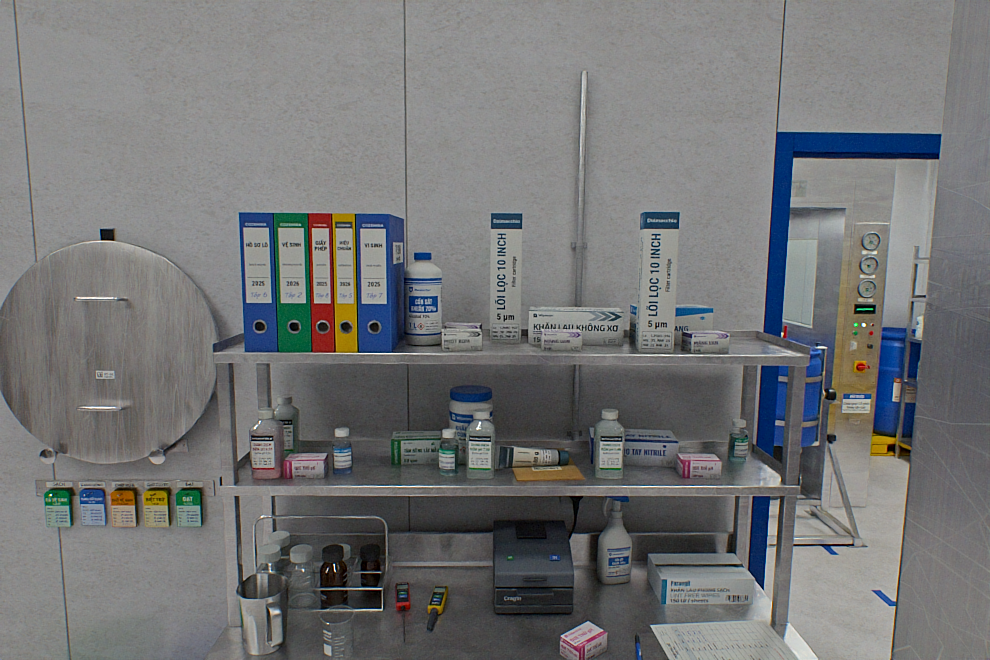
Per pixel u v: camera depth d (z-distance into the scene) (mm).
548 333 1545
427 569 1869
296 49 1761
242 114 1780
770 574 3658
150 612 1968
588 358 1508
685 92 1798
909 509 196
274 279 1473
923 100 1815
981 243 169
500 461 1649
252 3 1743
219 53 1758
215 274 1837
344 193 1815
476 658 1469
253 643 1466
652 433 1764
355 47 1763
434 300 1600
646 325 1533
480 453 1578
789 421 1547
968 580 172
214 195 1808
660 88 1795
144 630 1975
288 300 1480
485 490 1545
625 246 1852
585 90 1764
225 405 1507
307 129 1789
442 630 1574
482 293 1860
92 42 1747
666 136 1813
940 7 1783
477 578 1821
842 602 3375
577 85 1789
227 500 1538
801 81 1801
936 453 185
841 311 4423
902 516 4466
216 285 1841
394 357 1498
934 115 1822
